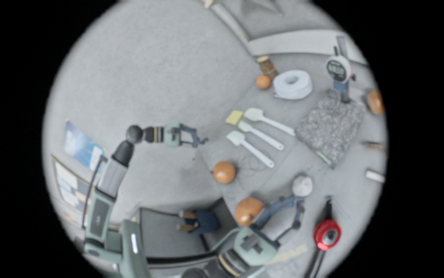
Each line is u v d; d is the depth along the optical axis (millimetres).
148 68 435
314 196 185
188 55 474
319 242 86
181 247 807
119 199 756
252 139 413
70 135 335
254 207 221
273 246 118
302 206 159
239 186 349
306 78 292
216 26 412
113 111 458
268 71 461
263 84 471
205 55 503
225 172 336
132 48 333
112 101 430
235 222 1058
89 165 499
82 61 194
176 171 836
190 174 903
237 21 382
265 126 401
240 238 159
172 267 420
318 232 107
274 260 151
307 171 229
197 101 633
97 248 121
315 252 92
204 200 1184
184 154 786
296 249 138
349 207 99
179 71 507
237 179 368
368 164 91
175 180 879
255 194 299
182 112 634
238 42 505
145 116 559
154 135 323
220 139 539
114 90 407
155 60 426
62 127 269
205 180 1007
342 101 171
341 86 118
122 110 482
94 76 298
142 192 816
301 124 261
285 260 135
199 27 393
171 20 318
